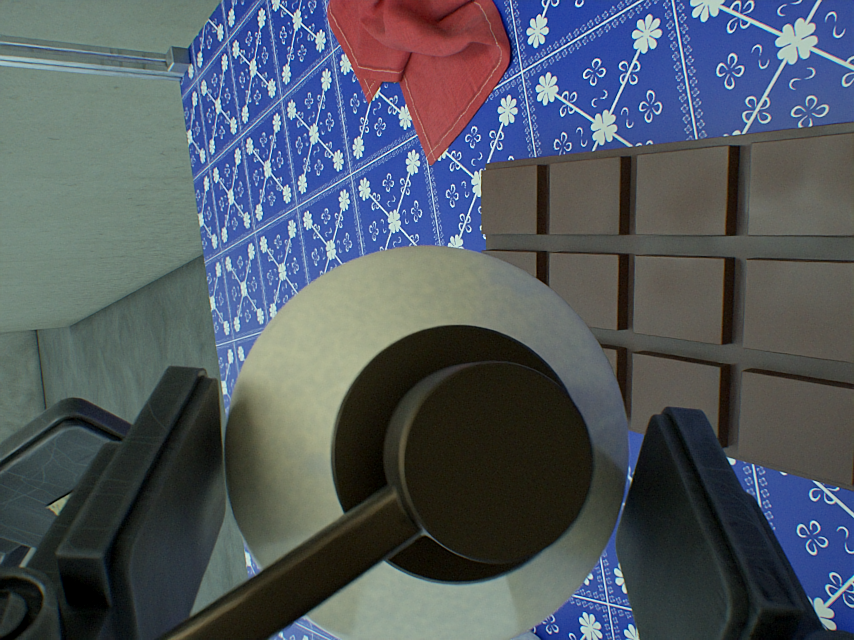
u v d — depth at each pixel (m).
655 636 0.105
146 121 1.674
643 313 0.424
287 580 0.069
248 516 0.114
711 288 0.387
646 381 0.427
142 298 4.662
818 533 0.391
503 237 0.529
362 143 0.723
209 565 4.067
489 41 0.537
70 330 6.753
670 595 0.101
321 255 0.814
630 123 0.463
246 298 1.001
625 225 0.436
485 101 0.571
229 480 0.116
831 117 0.365
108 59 1.056
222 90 1.000
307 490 0.107
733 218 0.380
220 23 0.983
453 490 0.067
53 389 7.865
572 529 0.113
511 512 0.068
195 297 3.831
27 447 0.155
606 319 0.447
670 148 0.410
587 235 0.465
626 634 0.506
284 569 0.069
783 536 0.407
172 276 4.115
